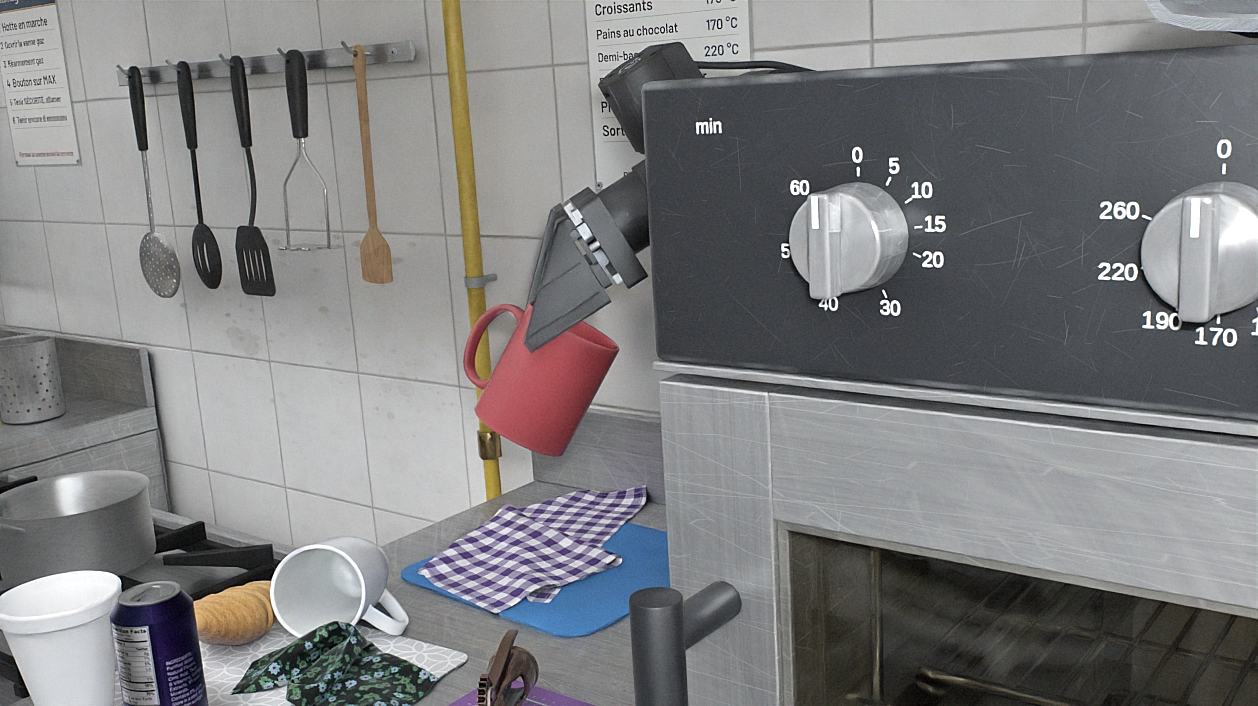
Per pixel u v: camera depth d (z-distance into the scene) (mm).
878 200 448
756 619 535
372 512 1804
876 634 609
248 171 1813
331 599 1193
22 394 1992
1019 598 670
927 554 483
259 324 1874
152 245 1897
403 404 1713
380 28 1588
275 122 1753
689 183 509
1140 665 938
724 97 490
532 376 951
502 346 1575
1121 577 434
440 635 1125
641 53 954
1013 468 450
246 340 1903
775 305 496
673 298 526
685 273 519
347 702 993
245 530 2013
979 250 440
